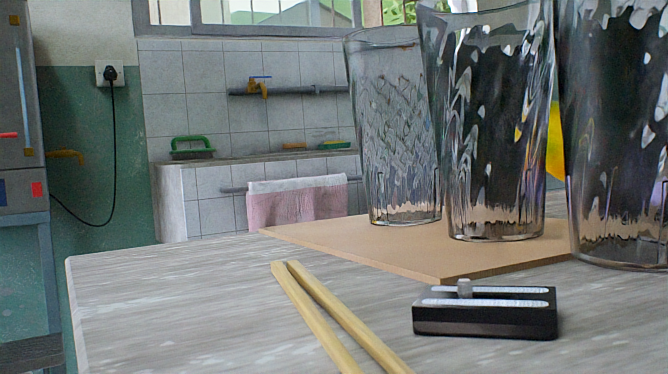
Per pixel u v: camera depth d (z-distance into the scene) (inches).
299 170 67.79
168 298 11.60
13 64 60.76
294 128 88.48
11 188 60.98
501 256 12.46
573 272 11.24
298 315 9.69
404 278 11.80
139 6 81.62
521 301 8.10
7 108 60.62
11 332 72.77
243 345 8.37
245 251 16.63
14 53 60.77
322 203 66.24
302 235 17.84
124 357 8.23
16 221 61.26
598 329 7.92
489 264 11.76
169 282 13.13
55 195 74.55
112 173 77.49
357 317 8.66
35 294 73.84
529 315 7.74
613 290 9.78
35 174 61.93
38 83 73.35
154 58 79.20
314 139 89.99
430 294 8.87
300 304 9.59
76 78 75.26
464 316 8.05
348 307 9.95
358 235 16.98
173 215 65.95
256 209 62.67
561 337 7.72
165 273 14.23
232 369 7.45
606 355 6.99
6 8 60.34
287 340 8.44
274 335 8.72
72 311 11.54
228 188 62.03
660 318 8.18
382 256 13.47
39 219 62.21
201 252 17.04
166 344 8.68
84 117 75.80
